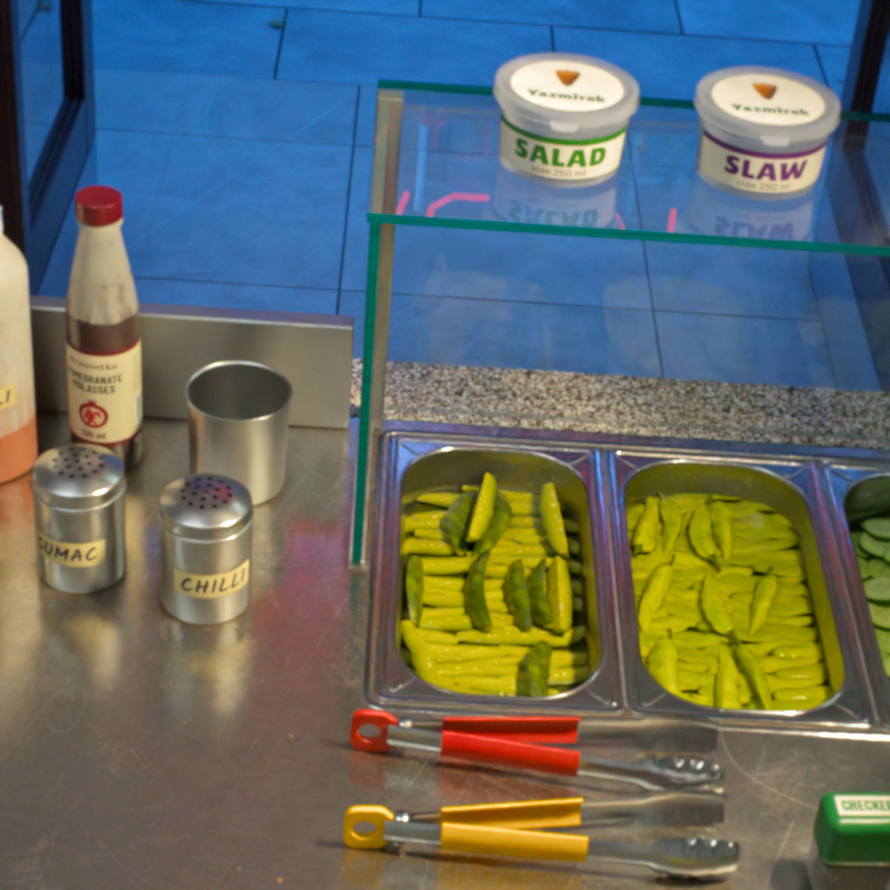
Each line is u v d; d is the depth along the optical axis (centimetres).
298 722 140.2
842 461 170.1
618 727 139.5
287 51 441.6
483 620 154.2
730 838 134.1
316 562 154.6
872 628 152.6
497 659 152.0
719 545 164.2
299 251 371.8
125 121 409.1
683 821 134.7
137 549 154.4
